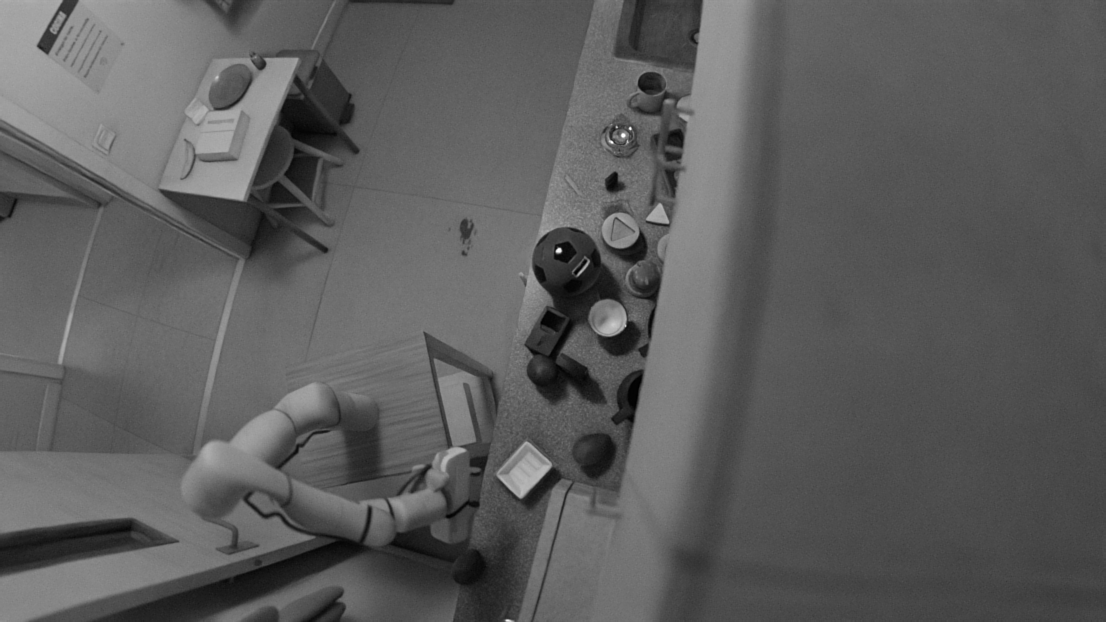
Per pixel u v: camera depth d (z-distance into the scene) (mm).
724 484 274
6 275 2802
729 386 279
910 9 313
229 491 729
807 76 307
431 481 1110
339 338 2489
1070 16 304
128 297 2647
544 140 2595
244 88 1922
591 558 1117
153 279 2650
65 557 849
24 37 1152
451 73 2714
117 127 1613
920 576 247
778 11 332
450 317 2465
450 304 2477
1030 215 279
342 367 1488
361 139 2683
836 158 295
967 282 275
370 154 2660
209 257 2637
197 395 2497
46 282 2744
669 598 260
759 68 313
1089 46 298
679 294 537
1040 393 258
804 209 291
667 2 1863
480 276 2490
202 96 1960
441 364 2428
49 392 2494
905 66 304
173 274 2641
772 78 311
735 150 315
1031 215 278
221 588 1309
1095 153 282
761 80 311
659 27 1843
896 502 257
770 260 287
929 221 284
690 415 305
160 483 1687
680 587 261
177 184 1884
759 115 306
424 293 2497
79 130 1443
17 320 2719
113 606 797
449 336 2449
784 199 293
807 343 277
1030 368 261
